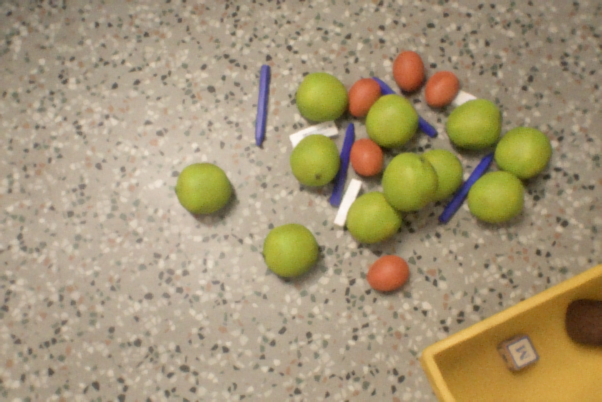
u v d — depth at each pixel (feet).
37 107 2.806
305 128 2.731
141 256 2.615
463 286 2.533
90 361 2.514
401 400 2.431
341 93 2.573
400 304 2.524
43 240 2.648
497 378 2.428
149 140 2.745
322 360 2.480
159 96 2.796
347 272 2.565
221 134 2.739
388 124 2.515
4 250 2.644
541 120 2.699
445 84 2.608
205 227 2.636
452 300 2.520
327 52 2.820
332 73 2.793
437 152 2.476
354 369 2.467
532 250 2.559
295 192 2.660
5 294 2.596
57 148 2.752
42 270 2.616
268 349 2.499
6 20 2.924
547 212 2.596
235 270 2.585
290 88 2.782
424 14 2.850
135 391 2.477
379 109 2.536
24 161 2.742
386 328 2.502
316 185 2.547
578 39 2.789
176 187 2.519
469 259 2.559
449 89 2.610
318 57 2.815
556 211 2.596
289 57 2.821
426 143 2.693
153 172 2.707
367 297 2.536
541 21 2.818
